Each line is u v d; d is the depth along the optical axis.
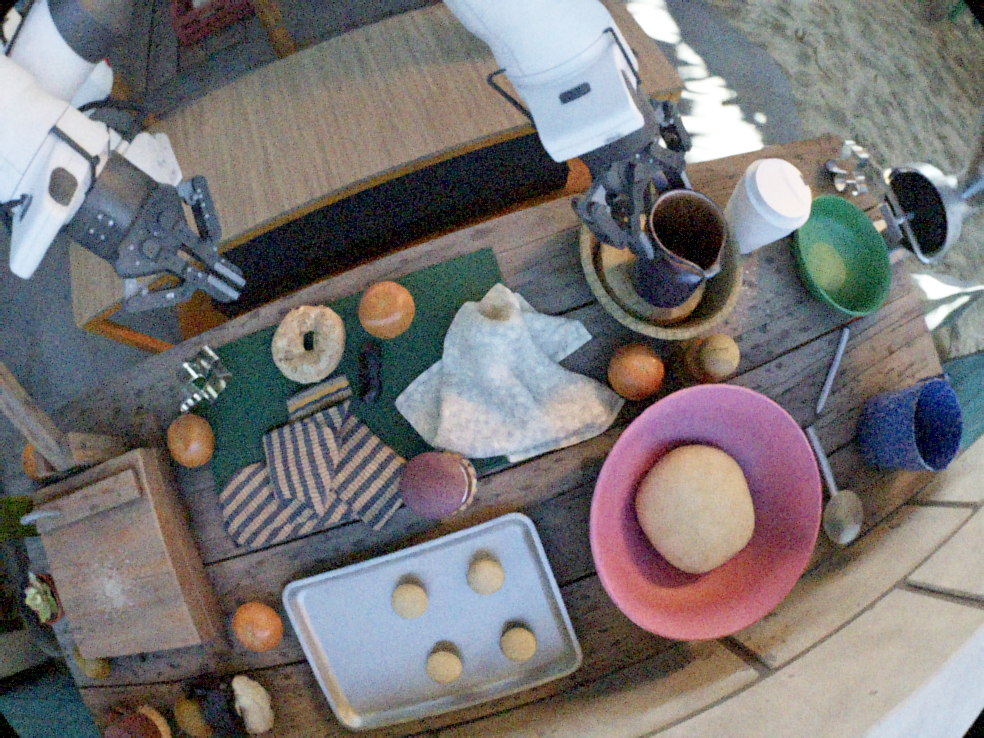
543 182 1.268
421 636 0.555
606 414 0.582
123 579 0.479
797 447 0.515
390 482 0.573
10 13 0.342
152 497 0.502
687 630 0.485
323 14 1.640
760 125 1.557
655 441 0.573
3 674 0.925
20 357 1.423
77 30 0.231
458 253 0.630
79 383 1.408
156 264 0.351
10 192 0.223
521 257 0.629
